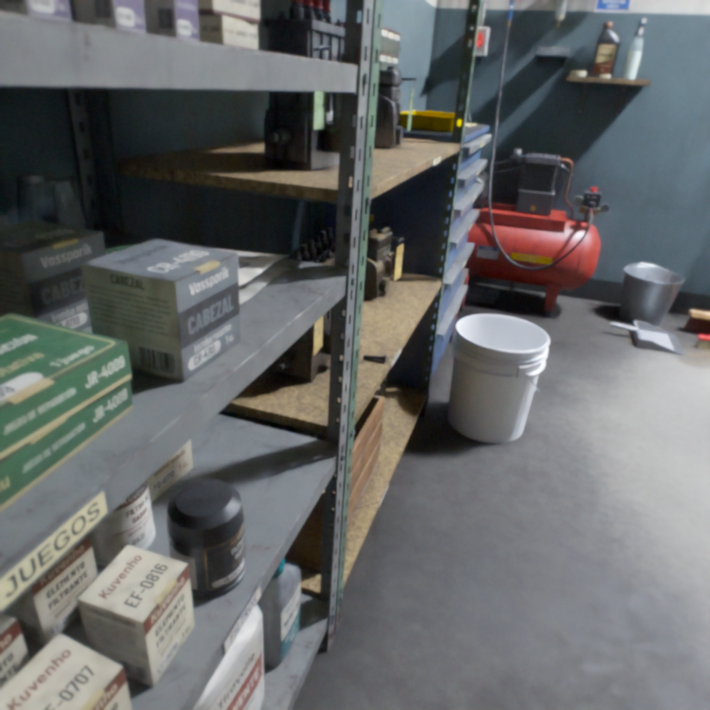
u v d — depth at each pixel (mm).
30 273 509
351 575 1333
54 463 376
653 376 2391
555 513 1572
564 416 2051
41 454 363
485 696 1086
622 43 2712
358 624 1214
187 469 873
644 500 1645
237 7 469
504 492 1642
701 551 1471
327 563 1098
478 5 1455
